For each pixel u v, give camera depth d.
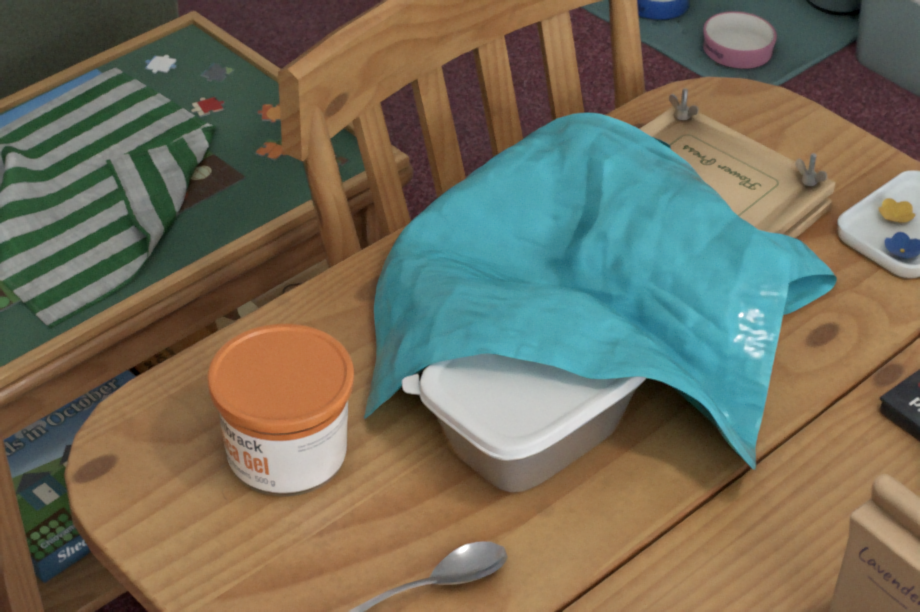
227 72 2.067
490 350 1.320
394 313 1.429
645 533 1.305
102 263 1.806
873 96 3.048
